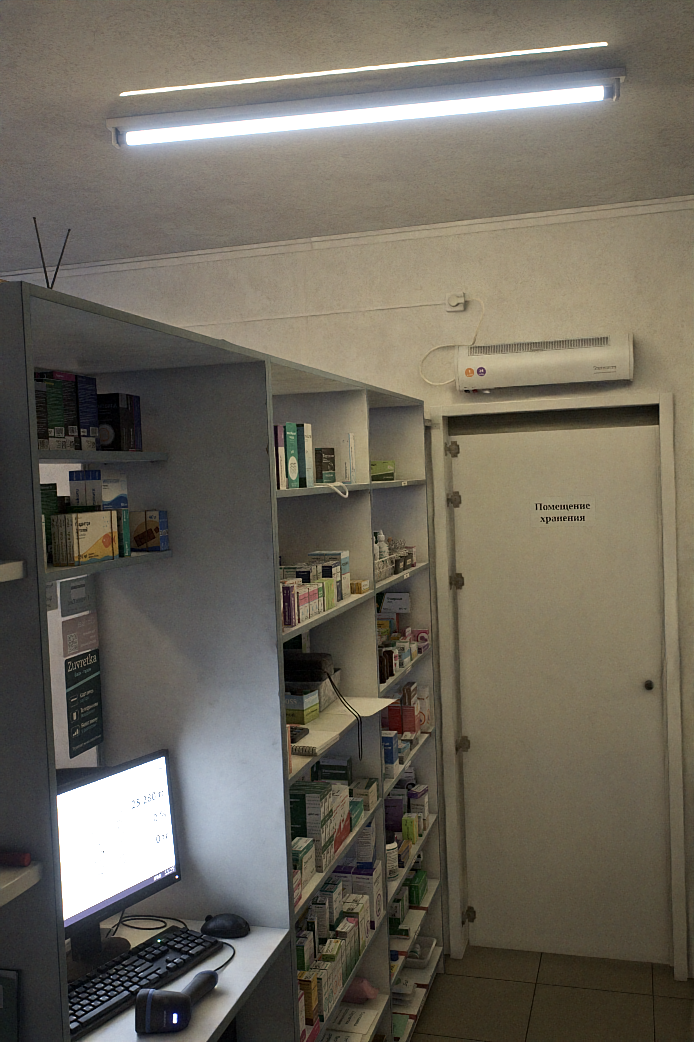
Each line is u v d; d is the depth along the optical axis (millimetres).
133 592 2149
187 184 3044
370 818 2729
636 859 3657
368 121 2392
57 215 3332
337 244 3765
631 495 3589
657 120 2646
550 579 3687
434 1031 3290
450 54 2172
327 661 2716
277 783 2080
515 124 2632
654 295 3470
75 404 1883
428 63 2215
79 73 2192
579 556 3653
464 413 3649
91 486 1992
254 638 2076
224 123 2439
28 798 1265
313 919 2398
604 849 3687
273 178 3019
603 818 3682
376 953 2896
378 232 3709
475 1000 3472
